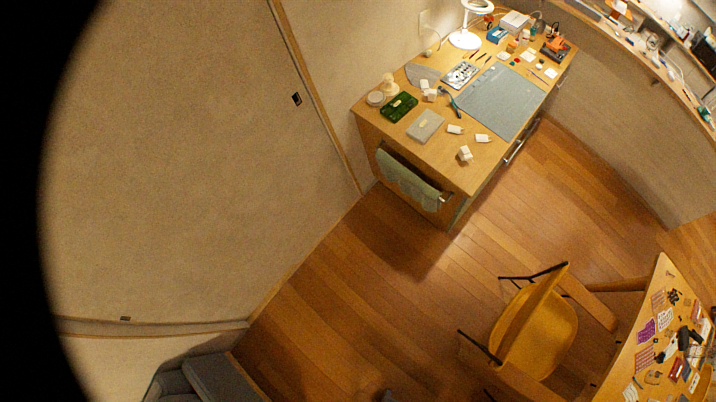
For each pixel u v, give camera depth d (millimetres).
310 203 1252
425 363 1370
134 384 552
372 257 1577
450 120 961
